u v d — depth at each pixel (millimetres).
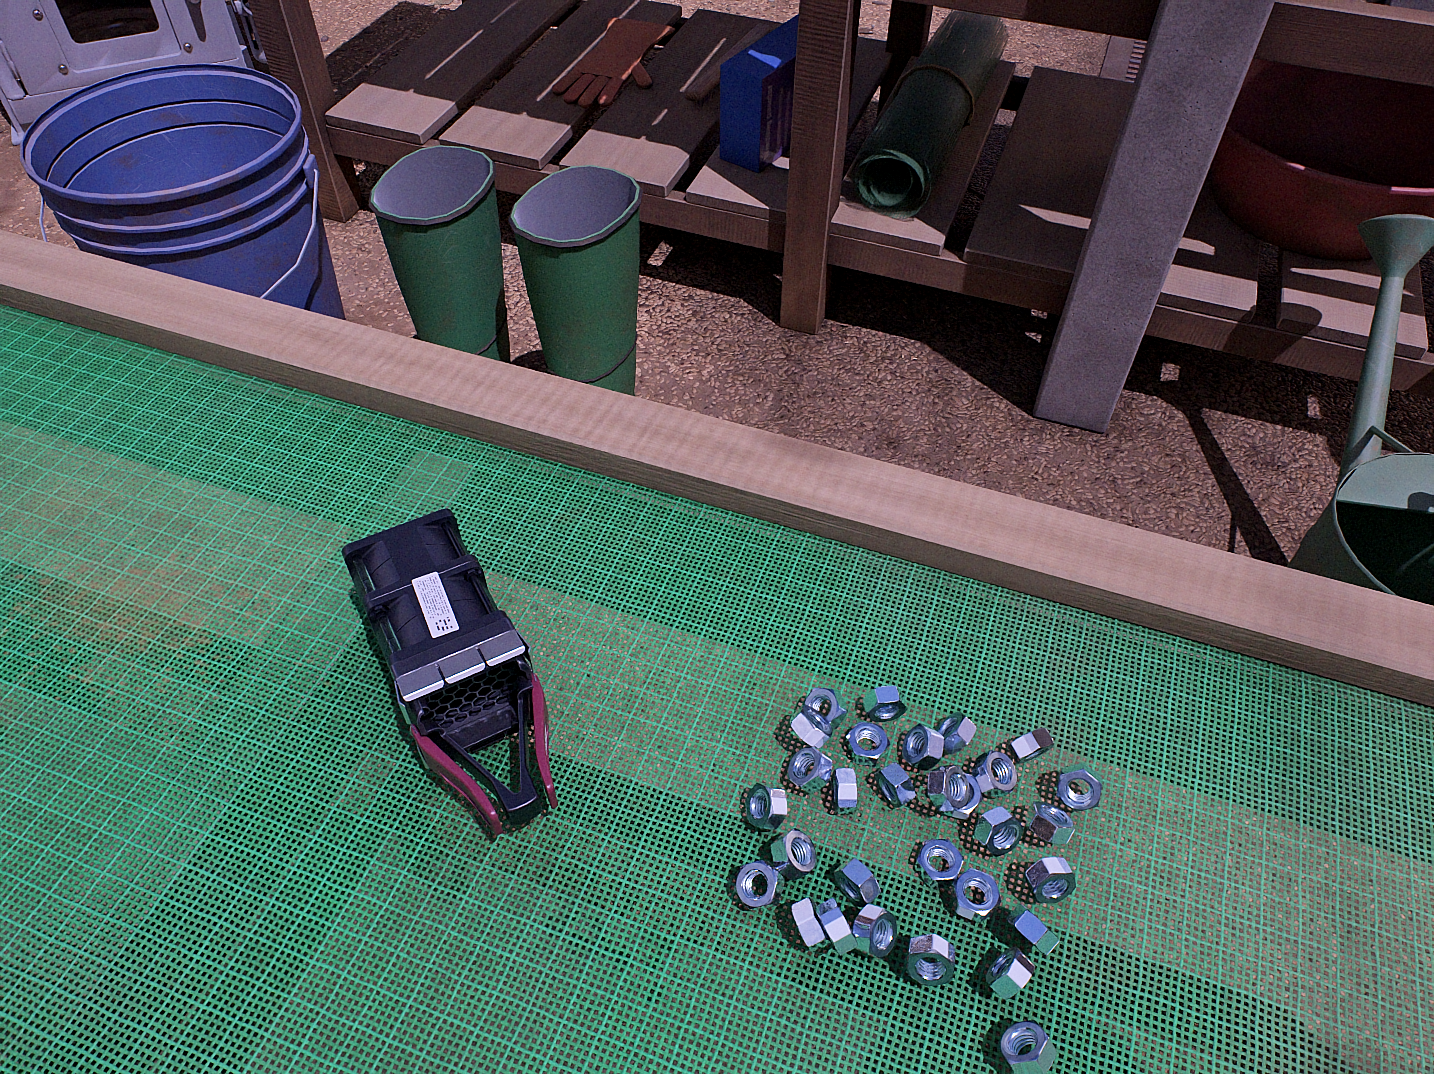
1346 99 1519
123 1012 304
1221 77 1071
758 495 417
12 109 1873
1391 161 1506
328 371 460
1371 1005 307
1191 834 341
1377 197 1276
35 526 422
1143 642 389
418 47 1774
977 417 1462
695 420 440
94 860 333
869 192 1455
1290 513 1350
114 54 1889
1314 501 1364
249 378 480
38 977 310
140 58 1910
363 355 466
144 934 318
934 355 1549
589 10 1876
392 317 1596
